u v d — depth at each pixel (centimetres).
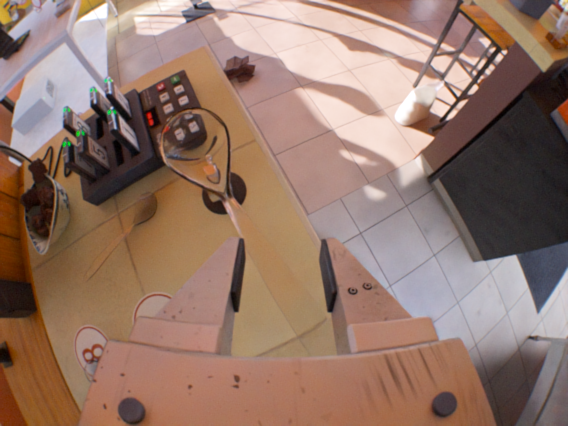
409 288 129.7
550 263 130.9
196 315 7.8
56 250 36.6
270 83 164.5
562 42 42.3
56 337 32.1
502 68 65.4
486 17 88.2
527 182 77.8
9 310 26.3
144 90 41.8
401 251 135.1
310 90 163.0
